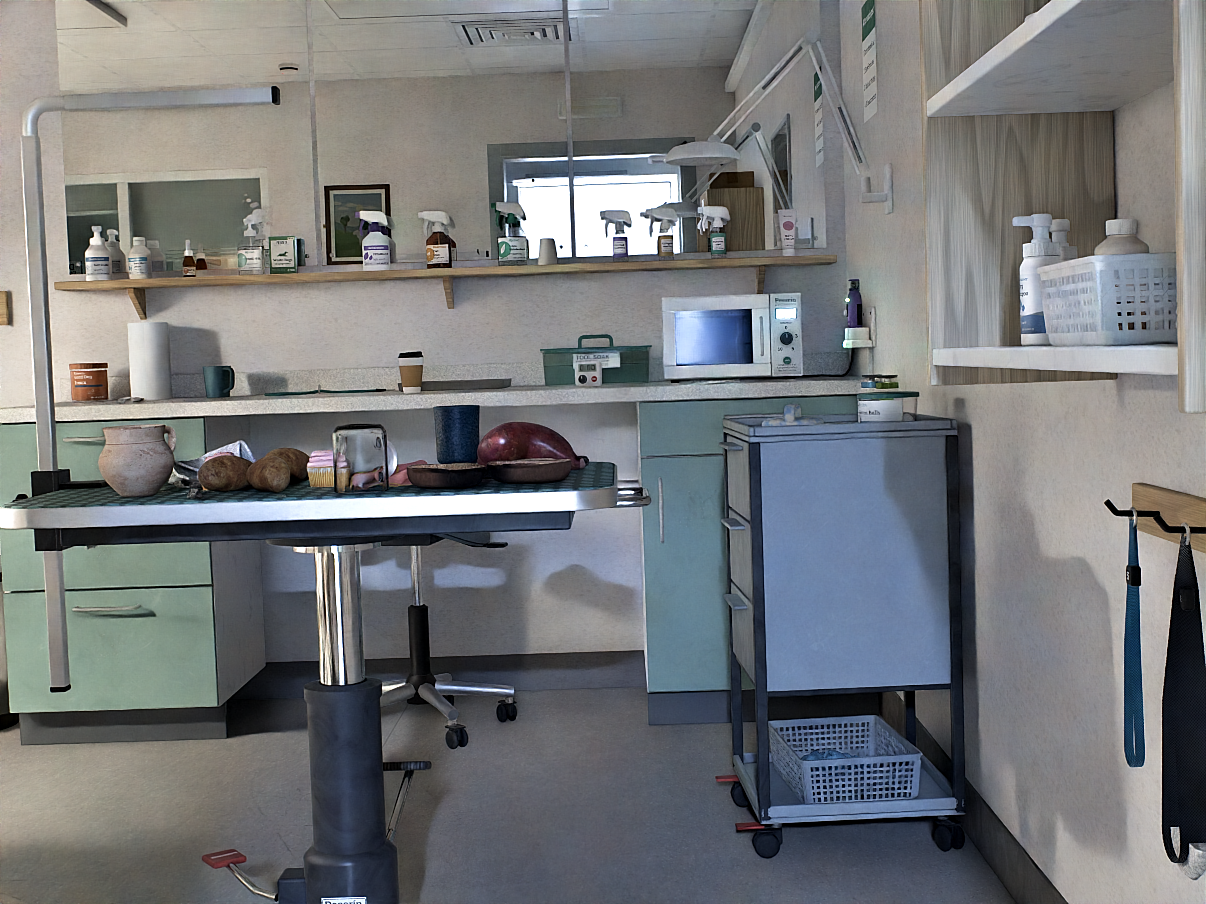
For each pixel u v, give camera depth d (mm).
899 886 2904
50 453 2580
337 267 4644
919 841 3161
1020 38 1625
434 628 4704
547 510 2251
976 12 2113
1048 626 2541
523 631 4703
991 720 2965
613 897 2898
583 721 4293
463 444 2683
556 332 4651
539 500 2250
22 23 4610
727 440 3404
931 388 3430
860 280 4375
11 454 4119
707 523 4117
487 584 4695
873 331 4131
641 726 4213
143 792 3725
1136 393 2069
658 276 4639
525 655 4701
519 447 2563
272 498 2258
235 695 4714
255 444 4616
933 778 3287
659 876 3005
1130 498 2108
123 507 2255
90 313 4657
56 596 2593
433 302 4648
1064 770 2475
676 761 3842
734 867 3042
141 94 2546
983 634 3008
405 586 4697
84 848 3304
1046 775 2584
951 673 3070
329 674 2517
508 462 2417
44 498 2397
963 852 3084
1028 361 1637
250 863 3168
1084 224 2128
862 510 3047
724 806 3450
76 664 4150
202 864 3172
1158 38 1610
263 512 2254
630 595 4694
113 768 3959
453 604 4699
